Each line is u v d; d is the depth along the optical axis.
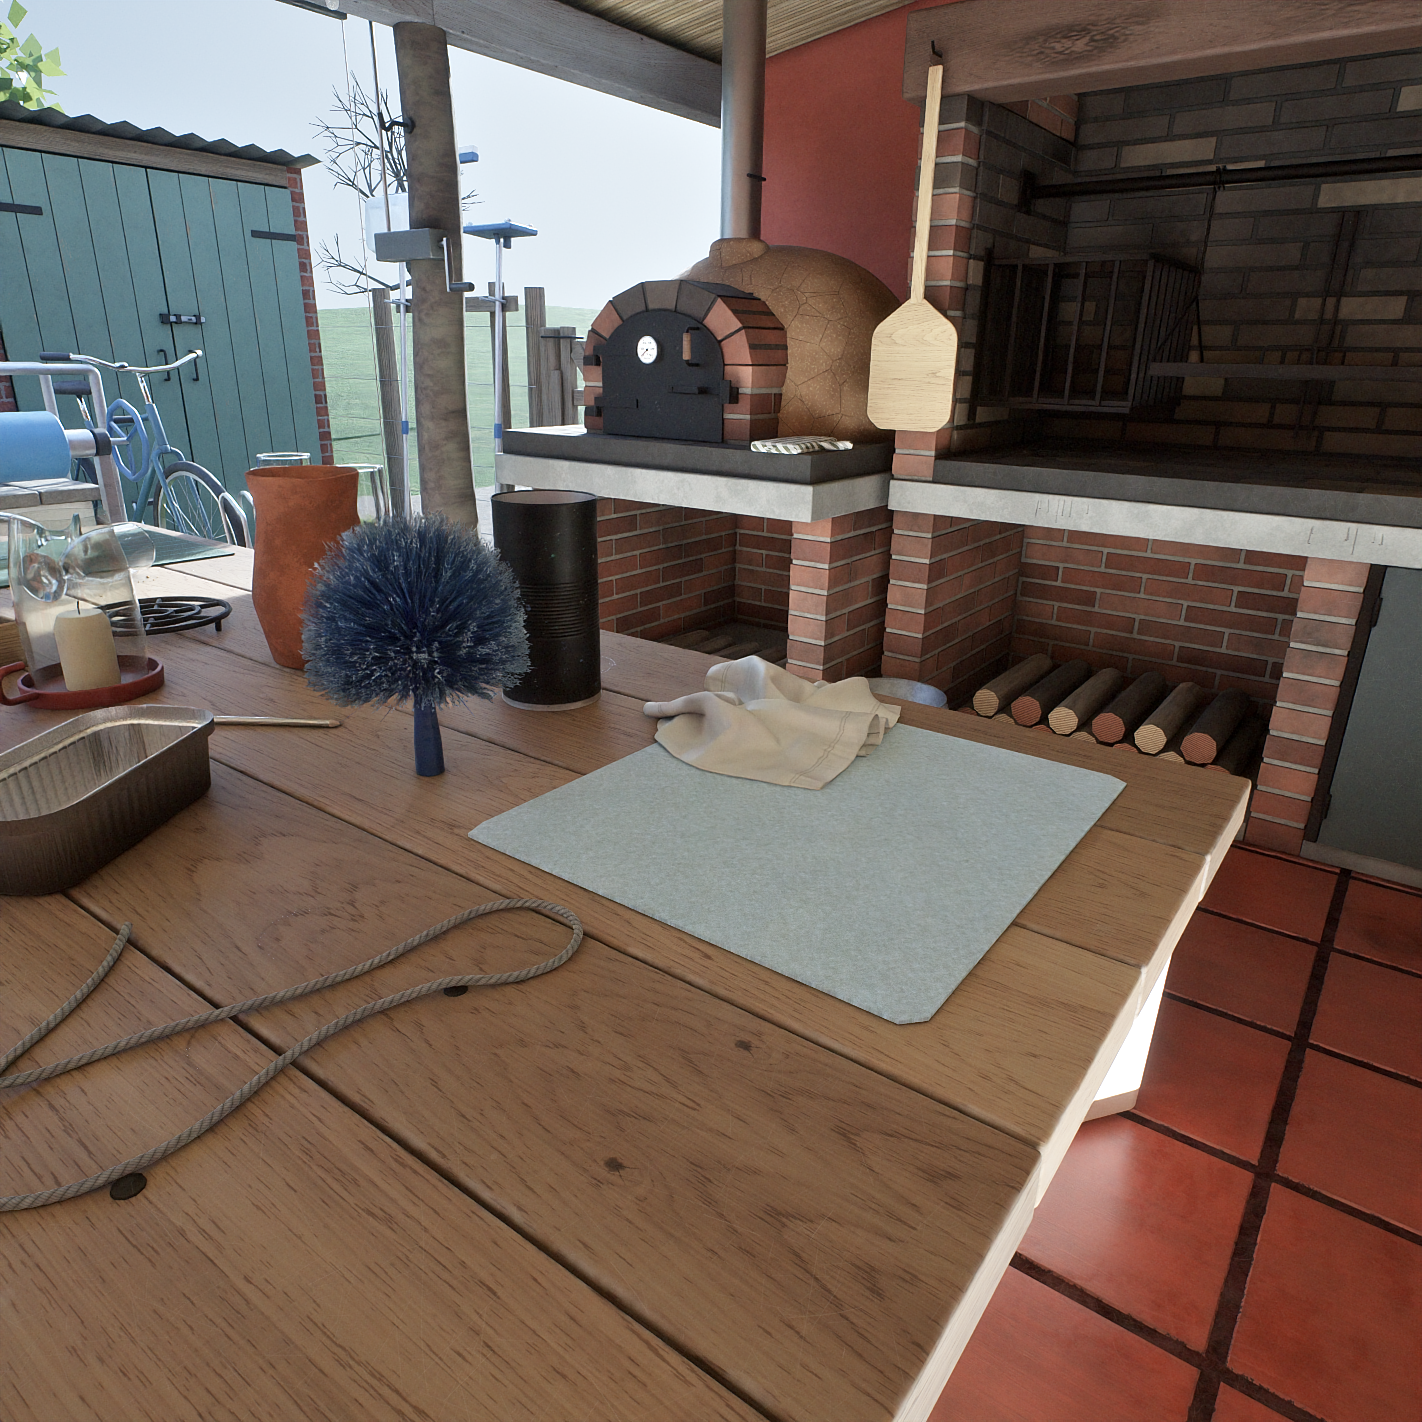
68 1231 0.387
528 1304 0.360
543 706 0.950
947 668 2.938
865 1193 0.411
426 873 0.655
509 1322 0.353
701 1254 0.382
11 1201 0.394
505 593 0.757
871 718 0.862
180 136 4.729
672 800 0.759
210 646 1.141
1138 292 2.767
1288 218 2.578
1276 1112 1.516
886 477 2.676
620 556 3.383
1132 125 2.733
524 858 0.669
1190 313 2.694
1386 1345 1.155
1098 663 3.187
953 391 2.538
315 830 0.711
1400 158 2.117
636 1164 0.423
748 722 0.853
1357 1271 1.249
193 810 0.739
